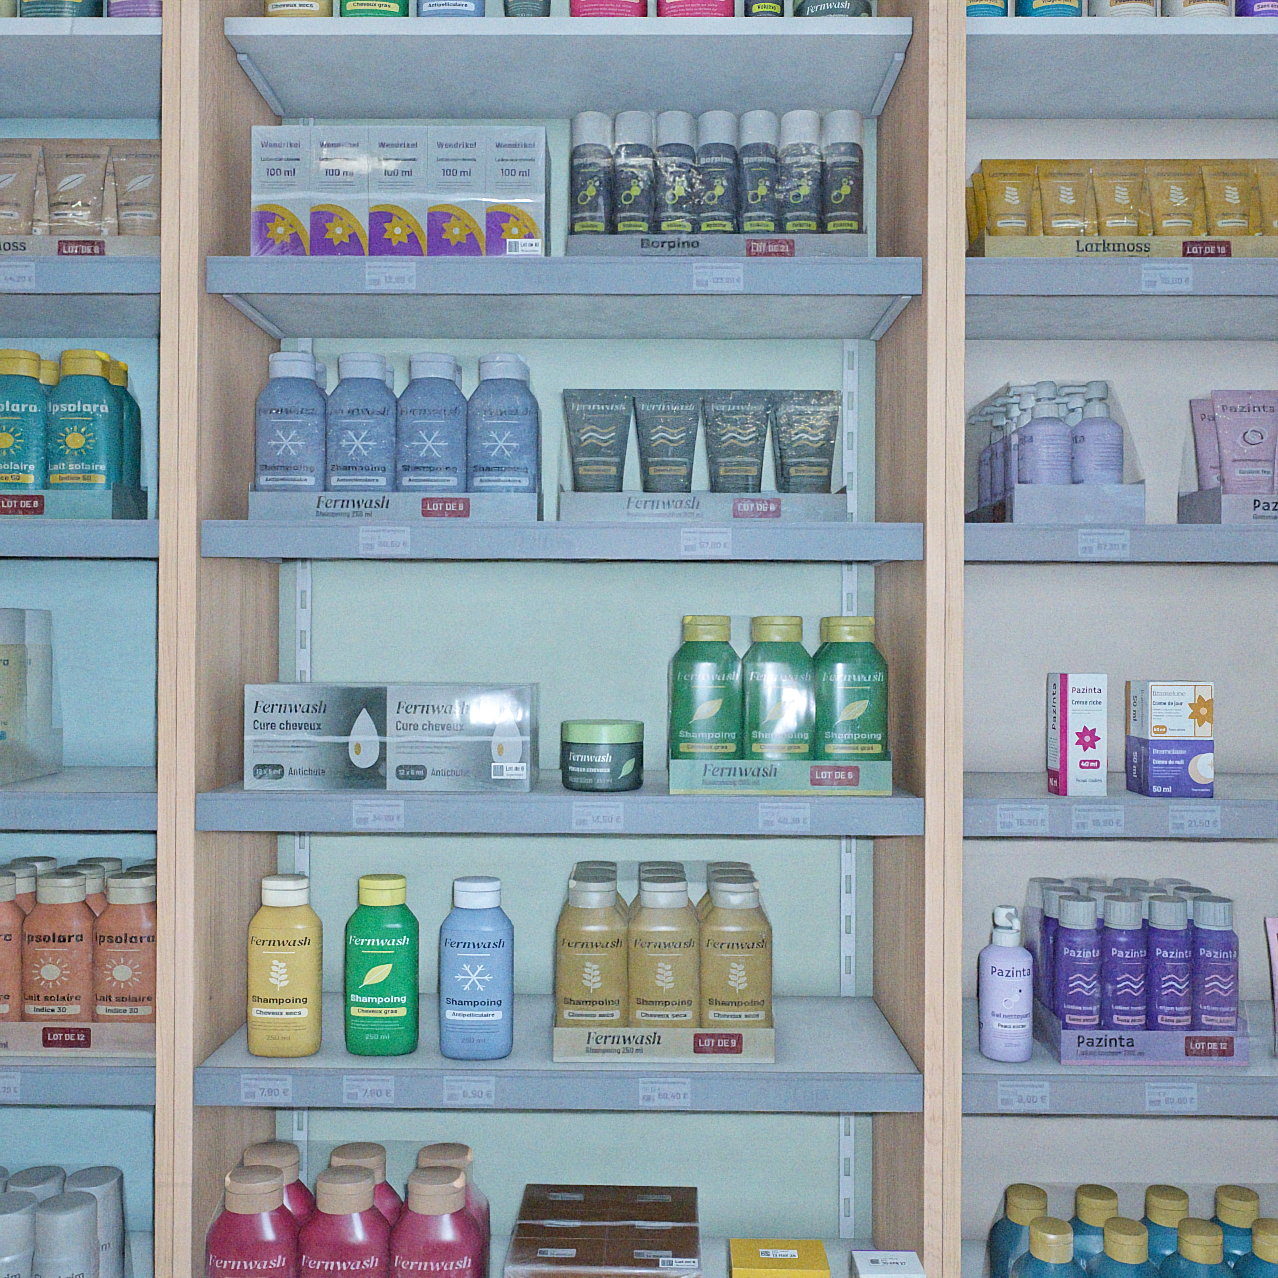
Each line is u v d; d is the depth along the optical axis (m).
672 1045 1.254
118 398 1.289
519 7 1.361
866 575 1.496
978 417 1.447
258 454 1.286
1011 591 1.494
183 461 1.225
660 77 1.390
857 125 1.281
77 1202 1.167
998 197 1.289
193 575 1.224
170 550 1.225
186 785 1.224
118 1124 1.504
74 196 1.299
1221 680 1.491
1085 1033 1.253
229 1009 1.331
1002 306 1.346
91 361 1.279
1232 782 1.388
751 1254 1.157
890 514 1.398
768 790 1.252
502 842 1.500
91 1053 1.262
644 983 1.257
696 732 1.254
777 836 1.497
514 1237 1.186
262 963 1.261
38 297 1.330
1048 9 1.342
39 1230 1.143
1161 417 1.493
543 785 1.325
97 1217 1.200
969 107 1.464
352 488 1.279
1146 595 1.493
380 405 1.282
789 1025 1.379
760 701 1.255
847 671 1.252
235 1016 1.350
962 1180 1.493
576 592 1.500
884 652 1.429
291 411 1.280
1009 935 1.269
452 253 1.279
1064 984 1.264
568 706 1.500
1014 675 1.494
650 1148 1.497
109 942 1.263
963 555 1.216
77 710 1.507
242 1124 1.376
